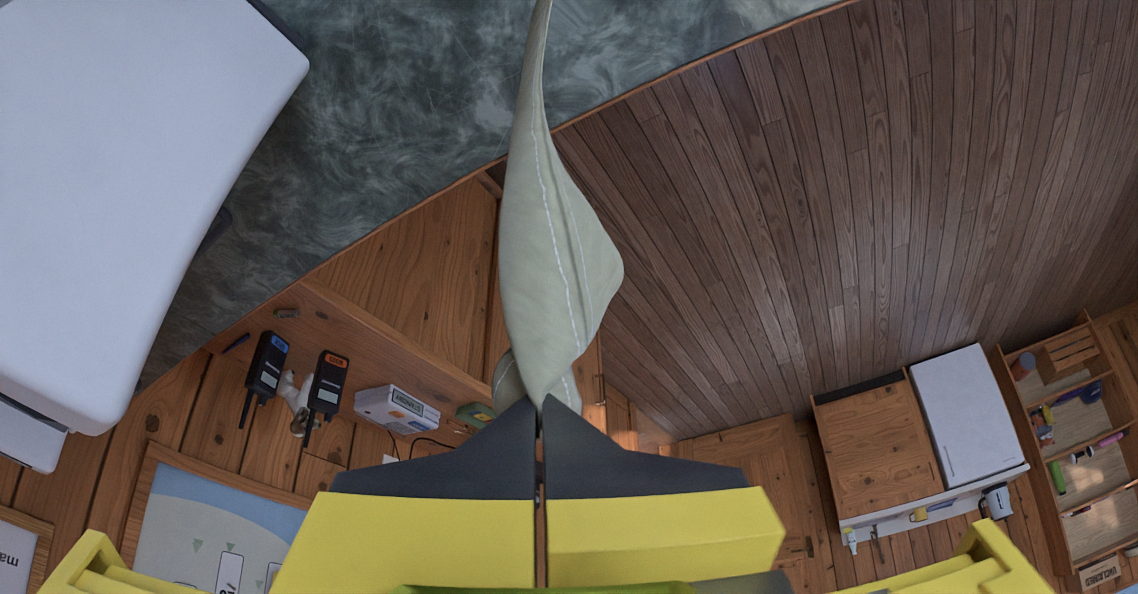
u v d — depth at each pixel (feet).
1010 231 5.292
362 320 2.575
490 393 3.410
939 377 8.070
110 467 2.050
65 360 0.338
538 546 5.487
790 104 4.067
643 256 5.934
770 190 4.986
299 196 1.125
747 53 3.673
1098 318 7.369
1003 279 6.250
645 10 0.772
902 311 7.021
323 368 2.742
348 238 1.262
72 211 0.371
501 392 0.500
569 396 0.471
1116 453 6.015
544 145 0.501
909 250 5.744
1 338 0.279
